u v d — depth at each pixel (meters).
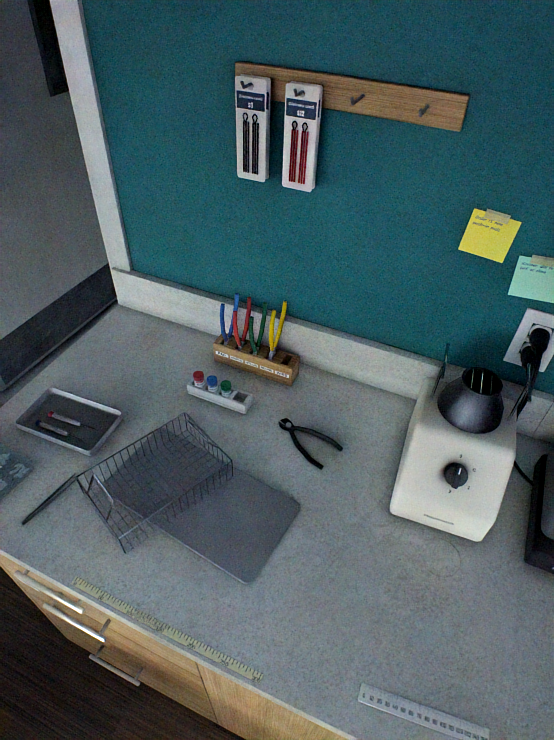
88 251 2.348
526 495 0.798
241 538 0.722
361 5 0.588
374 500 0.783
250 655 0.609
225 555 0.701
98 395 0.929
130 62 0.762
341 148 0.717
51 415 0.873
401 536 0.738
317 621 0.643
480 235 0.712
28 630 1.434
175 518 0.741
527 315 0.759
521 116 0.595
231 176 0.824
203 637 0.623
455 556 0.716
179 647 0.612
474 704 0.574
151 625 0.630
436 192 0.701
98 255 2.421
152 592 0.662
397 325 0.881
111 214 0.979
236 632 0.629
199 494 0.774
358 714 0.564
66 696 1.312
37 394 0.924
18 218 1.921
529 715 0.565
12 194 1.859
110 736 1.249
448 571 0.699
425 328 0.860
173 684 1.051
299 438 0.871
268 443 0.860
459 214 0.708
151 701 1.315
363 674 0.597
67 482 0.785
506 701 0.577
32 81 1.767
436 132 0.649
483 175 0.659
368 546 0.724
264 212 0.844
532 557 0.682
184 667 0.853
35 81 1.779
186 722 1.282
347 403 0.937
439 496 0.701
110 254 1.059
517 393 0.841
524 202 0.659
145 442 0.845
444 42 0.579
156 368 0.989
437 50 0.587
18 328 2.105
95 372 0.974
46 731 1.247
